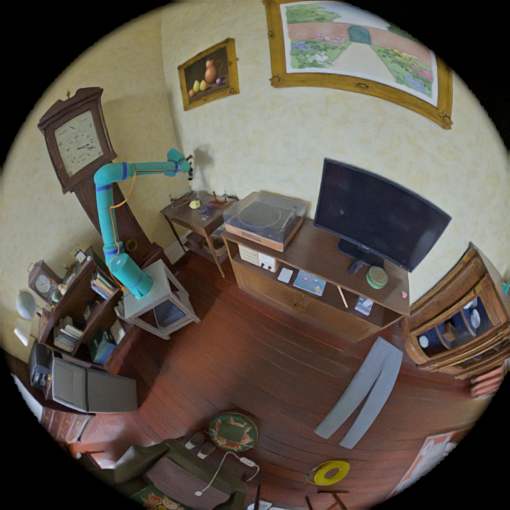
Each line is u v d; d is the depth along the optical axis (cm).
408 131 32.3
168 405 77.9
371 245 73.9
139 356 105.3
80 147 33.9
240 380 98.4
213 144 103.1
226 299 148.1
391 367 83.2
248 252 107.6
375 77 20.2
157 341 118.1
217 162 116.1
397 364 82.8
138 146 86.1
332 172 62.8
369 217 65.1
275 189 108.7
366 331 86.0
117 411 45.0
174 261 183.1
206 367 105.2
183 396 86.0
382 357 92.2
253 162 100.5
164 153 112.8
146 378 91.6
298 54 27.0
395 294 62.3
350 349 105.5
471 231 29.2
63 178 32.2
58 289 46.9
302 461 43.3
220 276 166.9
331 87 38.0
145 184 112.6
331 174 63.9
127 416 57.7
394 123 34.6
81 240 72.8
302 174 88.8
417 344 73.6
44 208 30.2
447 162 25.1
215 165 119.7
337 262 79.9
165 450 31.6
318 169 80.4
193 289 157.1
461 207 30.3
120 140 68.1
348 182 61.0
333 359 102.7
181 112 86.6
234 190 131.0
